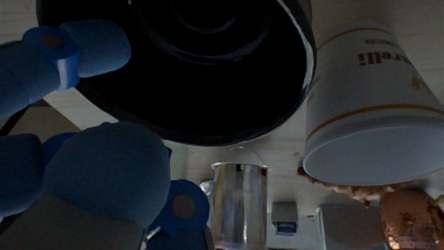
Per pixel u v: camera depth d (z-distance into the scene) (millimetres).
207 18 160
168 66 181
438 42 171
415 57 183
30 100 79
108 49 93
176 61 184
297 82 114
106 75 138
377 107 116
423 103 114
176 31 170
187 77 184
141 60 167
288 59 136
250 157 365
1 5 180
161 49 177
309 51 90
